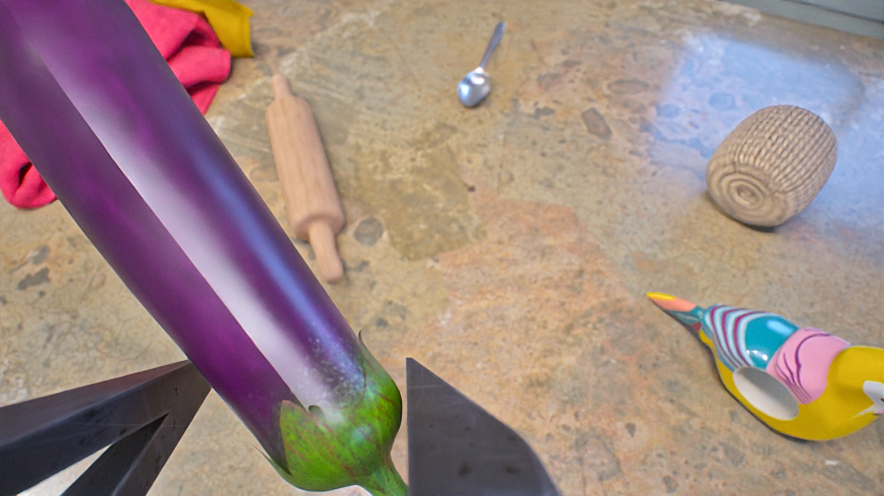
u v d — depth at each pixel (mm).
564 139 489
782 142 378
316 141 460
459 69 549
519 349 384
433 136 500
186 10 545
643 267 414
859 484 324
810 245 416
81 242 457
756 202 397
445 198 460
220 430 364
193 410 137
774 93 507
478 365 379
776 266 408
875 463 330
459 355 384
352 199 465
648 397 360
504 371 376
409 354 386
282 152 447
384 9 612
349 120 518
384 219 452
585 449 345
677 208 442
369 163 487
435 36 580
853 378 273
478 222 445
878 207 431
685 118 496
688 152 473
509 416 359
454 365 380
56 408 100
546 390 367
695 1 590
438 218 450
